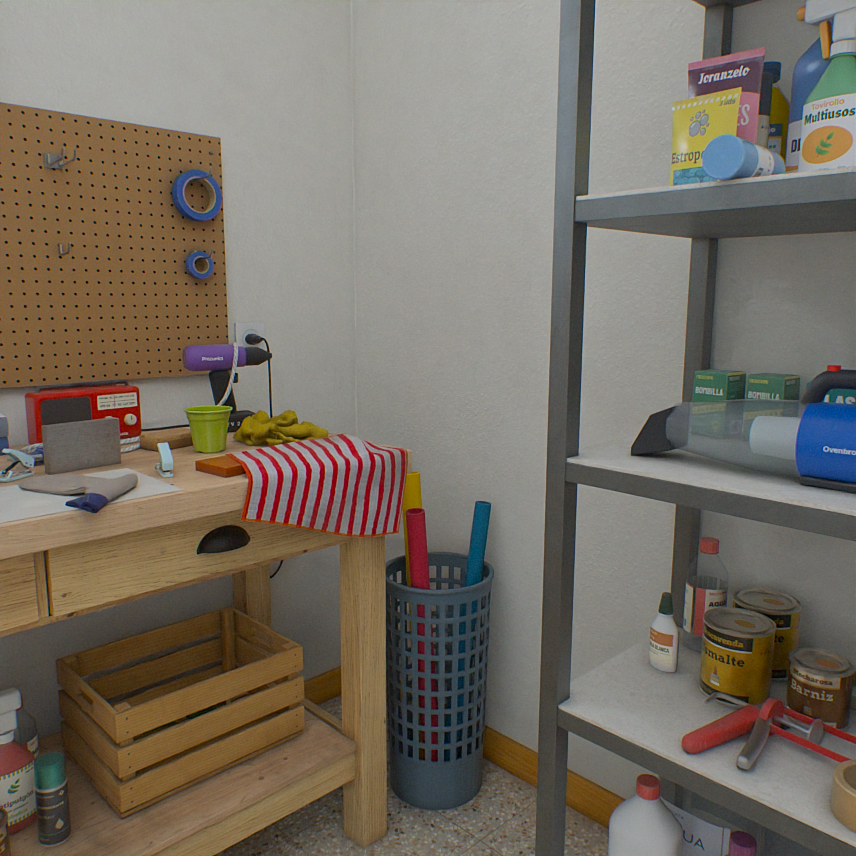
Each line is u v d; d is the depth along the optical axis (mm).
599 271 1617
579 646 1765
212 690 1500
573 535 1197
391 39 1981
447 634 2082
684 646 1432
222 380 1753
